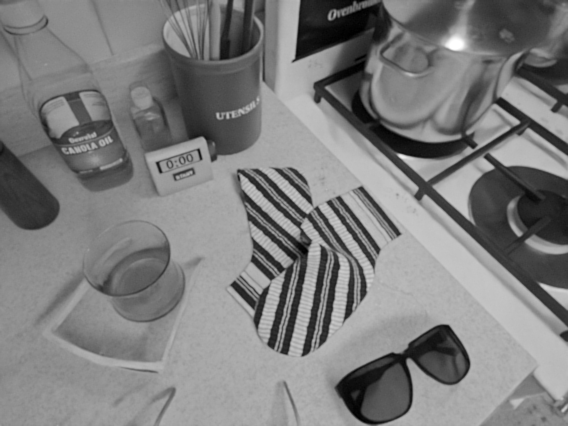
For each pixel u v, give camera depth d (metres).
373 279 0.466
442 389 0.403
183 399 0.383
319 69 0.662
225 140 0.529
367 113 0.665
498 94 0.532
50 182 0.515
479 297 0.492
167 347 0.367
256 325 0.421
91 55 0.509
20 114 0.492
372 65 0.562
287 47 0.579
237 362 0.405
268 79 0.646
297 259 0.451
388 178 0.590
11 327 0.411
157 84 0.579
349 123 0.651
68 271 0.448
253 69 0.459
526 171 0.613
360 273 0.459
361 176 0.589
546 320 0.481
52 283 0.439
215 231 0.489
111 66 0.517
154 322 0.422
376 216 0.512
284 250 0.475
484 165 0.617
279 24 0.545
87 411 0.373
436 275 0.474
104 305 0.429
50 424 0.365
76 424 0.366
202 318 0.428
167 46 0.432
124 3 0.486
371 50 0.562
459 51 0.448
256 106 0.515
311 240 0.477
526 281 0.471
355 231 0.497
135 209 0.500
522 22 0.465
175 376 0.394
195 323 0.424
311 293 0.444
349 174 0.554
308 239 0.477
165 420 0.372
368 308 0.446
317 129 0.639
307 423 0.378
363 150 0.619
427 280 0.470
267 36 0.584
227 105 0.477
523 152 0.638
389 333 0.432
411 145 0.630
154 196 0.513
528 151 0.640
